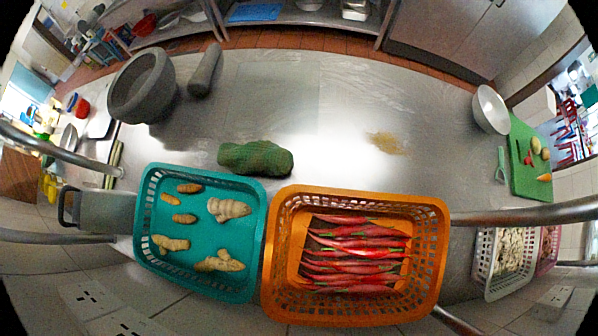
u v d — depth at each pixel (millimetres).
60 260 138
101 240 288
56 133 432
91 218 212
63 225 148
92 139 404
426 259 282
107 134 402
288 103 397
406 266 323
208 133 388
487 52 892
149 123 388
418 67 1410
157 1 868
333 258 296
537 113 927
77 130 419
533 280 243
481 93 364
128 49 1363
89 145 400
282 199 273
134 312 137
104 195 248
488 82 1413
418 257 303
